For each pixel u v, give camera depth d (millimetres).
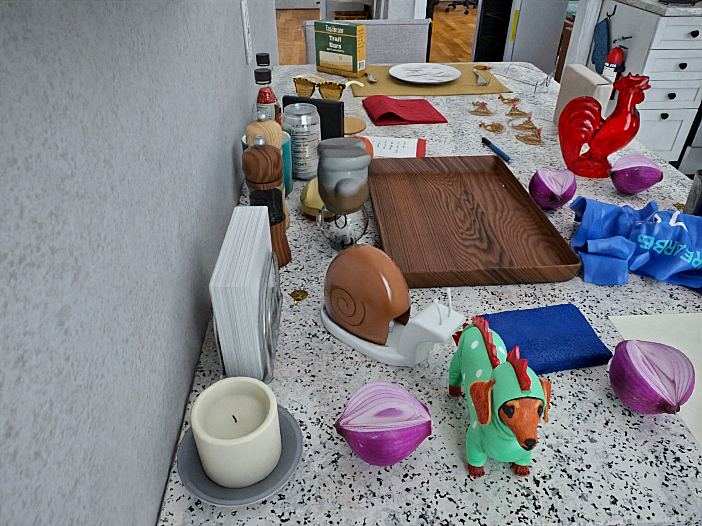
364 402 445
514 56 3771
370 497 425
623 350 489
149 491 400
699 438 472
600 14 3011
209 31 674
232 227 533
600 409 499
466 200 843
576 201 756
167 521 408
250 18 1094
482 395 397
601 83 985
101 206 329
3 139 229
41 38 263
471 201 841
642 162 854
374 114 1155
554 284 663
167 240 465
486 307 625
